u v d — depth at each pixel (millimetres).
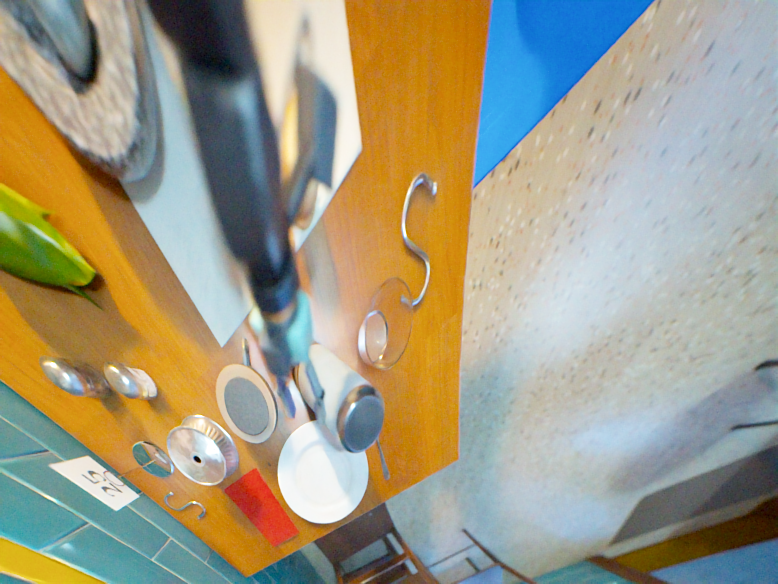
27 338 392
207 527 621
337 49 309
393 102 327
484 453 1330
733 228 1008
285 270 186
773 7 805
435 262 393
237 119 137
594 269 970
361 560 1754
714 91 841
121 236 347
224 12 118
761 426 1470
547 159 816
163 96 309
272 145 151
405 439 546
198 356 411
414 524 1594
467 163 356
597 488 1649
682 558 2021
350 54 312
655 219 941
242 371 386
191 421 457
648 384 1268
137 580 439
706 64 816
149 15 124
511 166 806
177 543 569
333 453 531
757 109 880
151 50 300
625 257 974
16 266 331
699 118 857
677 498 1833
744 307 1161
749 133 899
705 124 866
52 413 444
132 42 261
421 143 342
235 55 125
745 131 895
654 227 951
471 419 1198
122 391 374
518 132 401
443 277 403
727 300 1131
